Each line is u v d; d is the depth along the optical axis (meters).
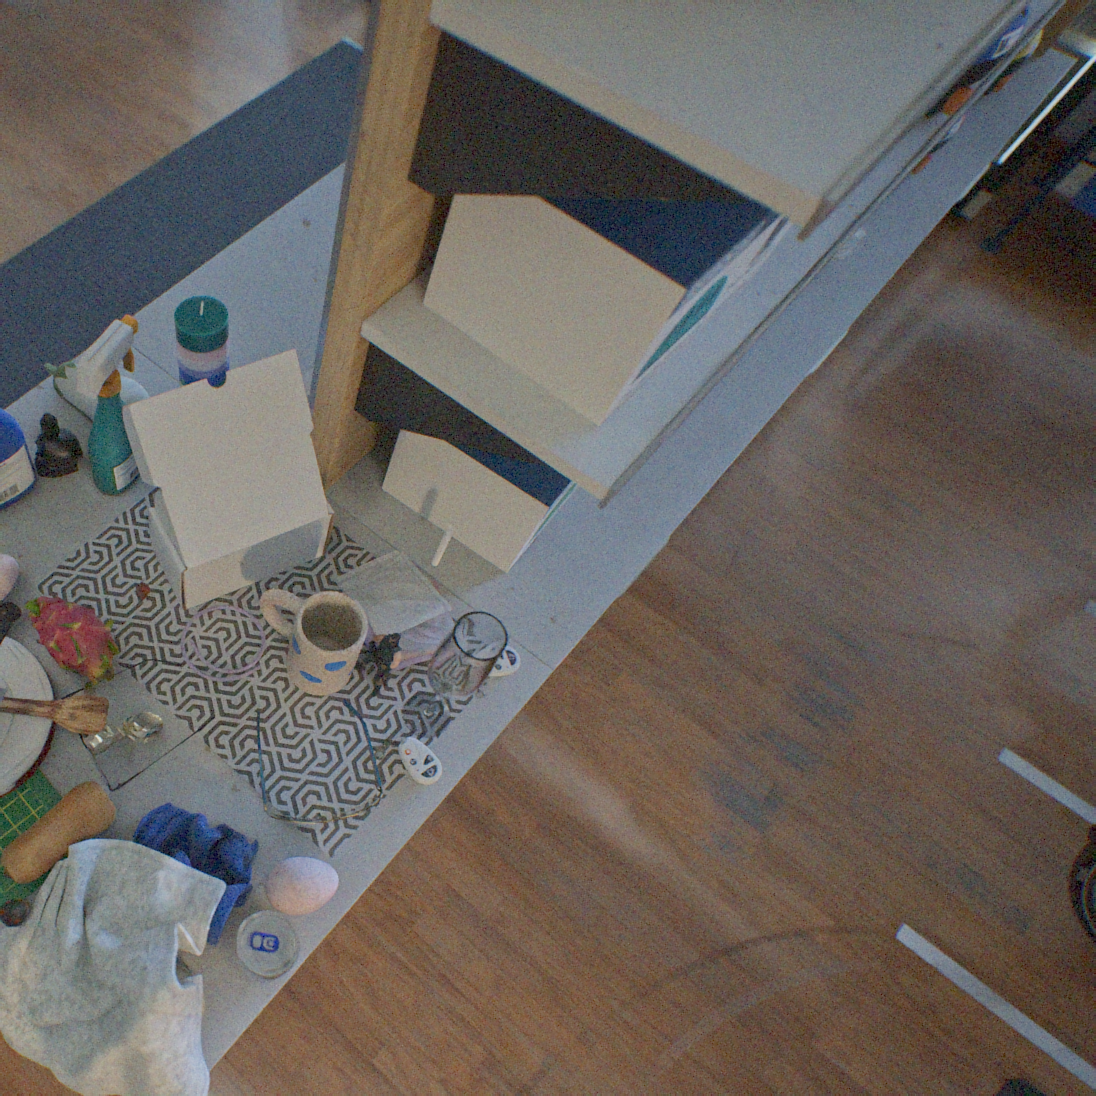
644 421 0.798
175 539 0.933
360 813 0.930
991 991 1.710
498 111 0.623
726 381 1.204
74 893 0.839
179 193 2.617
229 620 1.024
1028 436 2.311
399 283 0.849
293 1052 1.632
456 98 0.639
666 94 0.537
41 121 2.746
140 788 0.937
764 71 0.549
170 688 0.985
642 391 0.814
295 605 0.906
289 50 2.935
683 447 1.153
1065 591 2.109
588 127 0.586
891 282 2.543
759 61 0.554
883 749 1.922
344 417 0.980
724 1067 1.641
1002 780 1.899
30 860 0.853
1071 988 1.718
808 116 0.531
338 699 0.985
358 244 0.772
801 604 2.074
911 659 2.019
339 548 1.070
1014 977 1.724
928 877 1.804
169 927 0.773
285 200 2.617
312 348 1.209
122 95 2.811
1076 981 1.724
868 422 2.317
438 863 1.789
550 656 1.017
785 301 0.863
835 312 1.266
